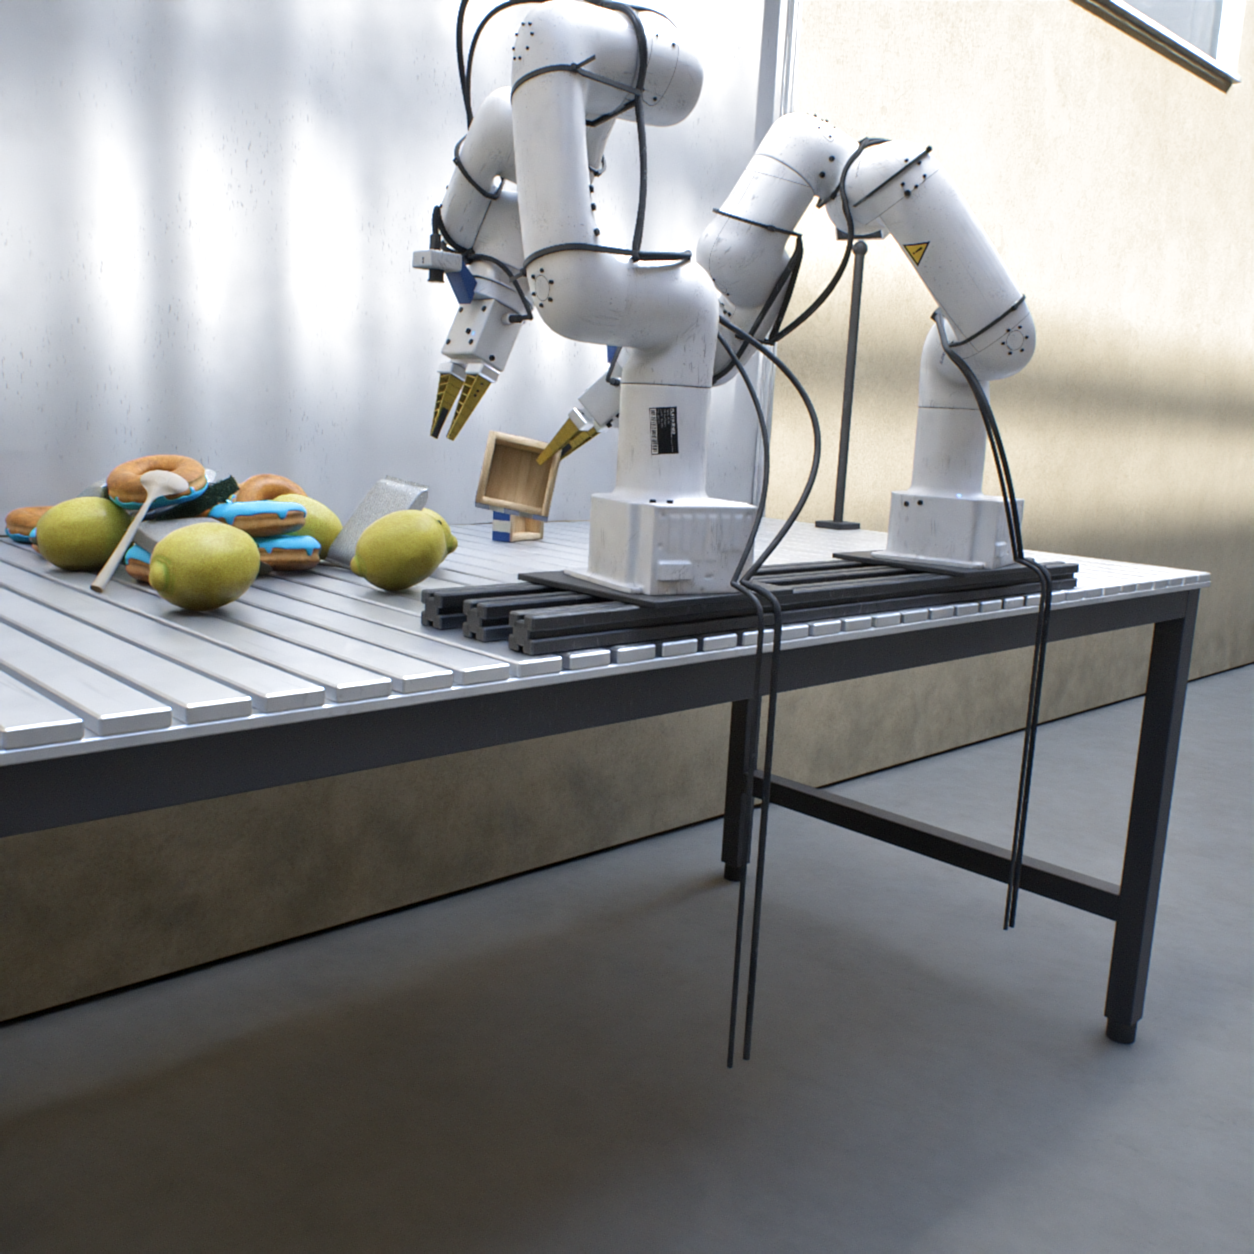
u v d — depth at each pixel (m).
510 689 0.877
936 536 1.343
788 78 2.221
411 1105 1.606
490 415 1.920
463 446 1.881
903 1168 1.526
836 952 2.143
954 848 2.059
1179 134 3.919
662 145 2.069
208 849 1.924
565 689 0.928
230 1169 1.454
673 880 2.438
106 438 1.513
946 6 2.930
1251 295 4.558
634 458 1.036
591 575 1.059
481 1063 1.718
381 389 1.779
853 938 2.206
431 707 0.843
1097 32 3.451
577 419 1.314
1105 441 3.902
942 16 2.925
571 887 2.374
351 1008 1.855
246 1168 1.457
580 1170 1.487
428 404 1.823
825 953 2.137
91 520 1.180
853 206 1.254
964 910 2.363
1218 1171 1.554
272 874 2.013
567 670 0.916
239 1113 1.568
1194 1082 1.769
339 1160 1.482
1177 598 1.715
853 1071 1.750
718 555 1.022
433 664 0.871
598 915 2.248
